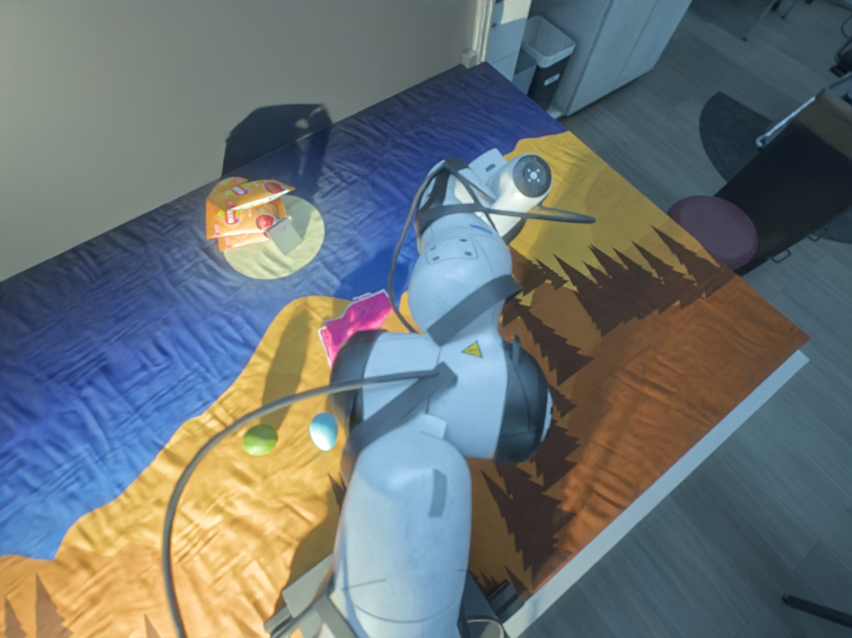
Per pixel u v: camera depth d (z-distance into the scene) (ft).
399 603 0.826
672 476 2.550
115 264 3.160
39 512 2.442
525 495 2.492
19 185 2.667
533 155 1.898
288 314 2.989
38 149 2.573
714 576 4.636
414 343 1.133
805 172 4.506
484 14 3.701
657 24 6.600
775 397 5.491
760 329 2.955
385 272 3.140
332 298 3.045
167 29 2.485
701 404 2.728
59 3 2.124
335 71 3.389
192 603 2.258
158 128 2.905
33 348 2.872
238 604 2.257
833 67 6.149
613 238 3.279
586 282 3.111
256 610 2.246
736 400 2.740
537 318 2.984
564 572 2.334
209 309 3.003
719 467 5.120
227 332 2.928
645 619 4.467
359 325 2.810
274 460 2.570
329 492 2.494
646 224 3.338
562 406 2.718
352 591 0.861
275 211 3.094
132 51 2.467
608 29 5.905
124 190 3.112
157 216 3.351
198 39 2.623
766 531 4.827
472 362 1.074
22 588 2.284
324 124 3.748
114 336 2.912
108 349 2.871
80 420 2.667
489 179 2.274
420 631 0.848
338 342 2.759
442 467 0.879
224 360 2.841
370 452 0.926
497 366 1.067
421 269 1.162
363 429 0.986
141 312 2.991
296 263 3.170
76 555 2.351
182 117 2.945
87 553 2.355
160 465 2.555
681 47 8.561
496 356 1.087
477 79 4.064
